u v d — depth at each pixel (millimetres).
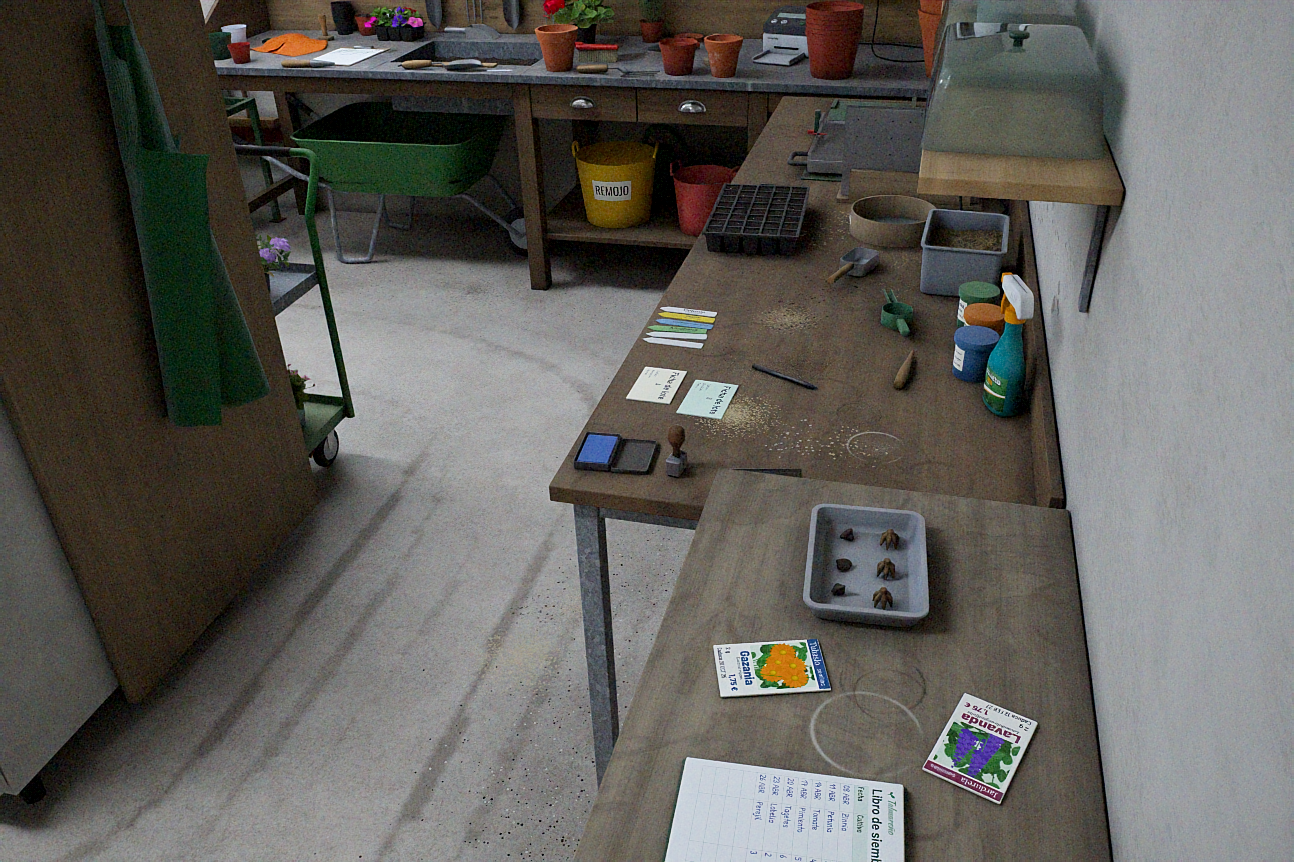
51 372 1974
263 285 2597
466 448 3284
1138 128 1178
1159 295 989
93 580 2141
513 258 4610
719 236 2362
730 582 1245
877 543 1295
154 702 2389
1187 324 876
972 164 1299
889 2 4037
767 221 2405
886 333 2011
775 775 986
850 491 1397
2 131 1805
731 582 1245
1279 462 627
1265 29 744
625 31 4360
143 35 2104
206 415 2292
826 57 3573
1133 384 1060
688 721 1061
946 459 1634
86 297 2039
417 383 3657
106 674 2255
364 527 2944
